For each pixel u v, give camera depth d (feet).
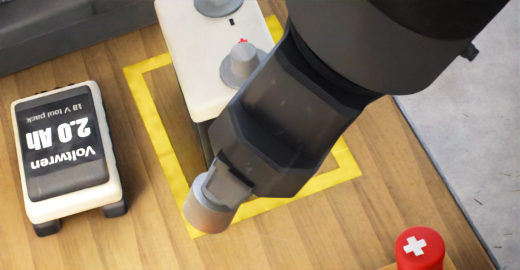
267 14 3.031
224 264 2.564
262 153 1.786
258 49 2.533
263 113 1.806
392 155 2.693
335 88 1.757
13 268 2.629
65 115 2.705
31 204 2.599
